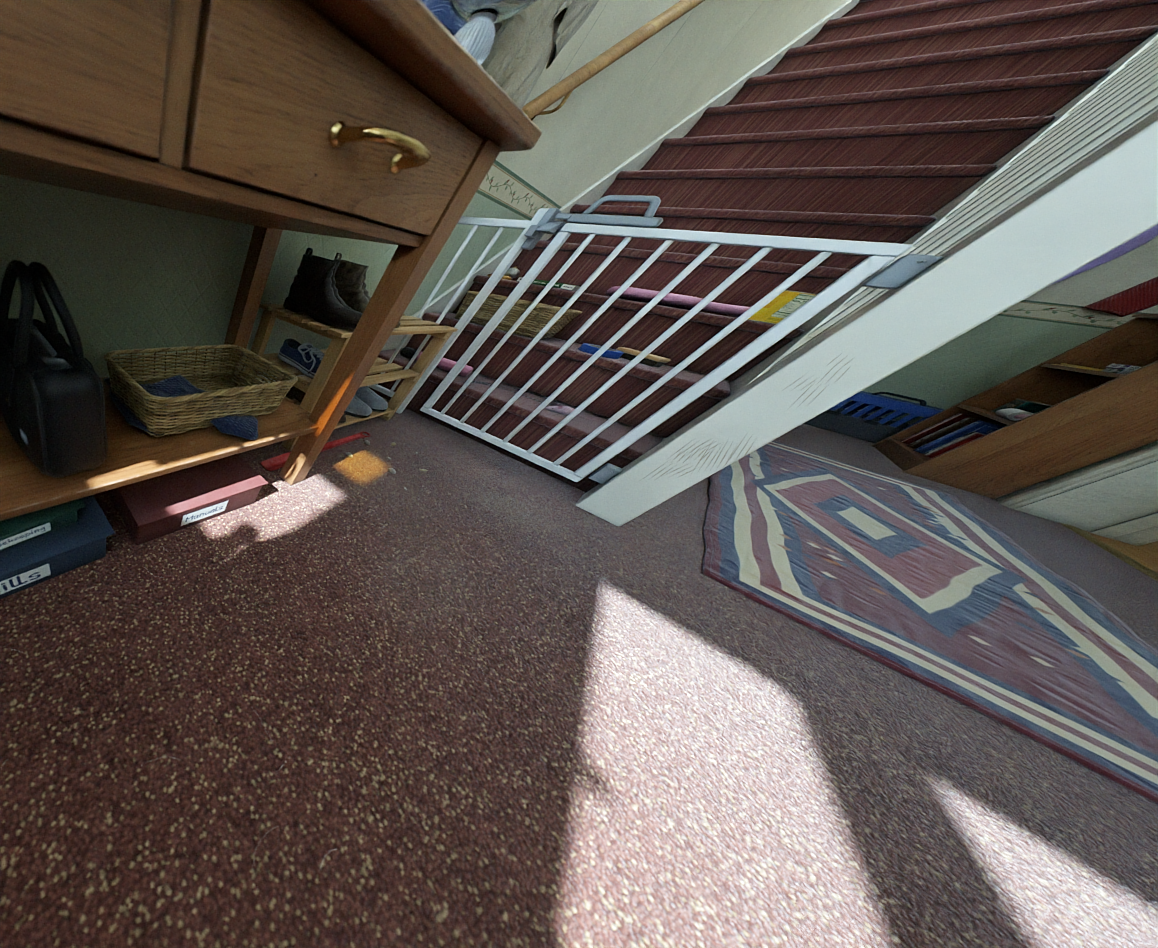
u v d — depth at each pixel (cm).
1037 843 38.8
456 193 40.4
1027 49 113.9
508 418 102.6
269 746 36.2
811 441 170.8
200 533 60.2
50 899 26.3
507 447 97.3
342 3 20.9
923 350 50.6
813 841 36.1
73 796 31.1
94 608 46.1
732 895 31.8
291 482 75.3
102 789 31.7
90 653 41.3
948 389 184.1
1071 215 42.4
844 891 33.1
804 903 32.0
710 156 140.3
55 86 17.7
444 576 59.9
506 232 129.4
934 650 61.2
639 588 64.5
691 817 36.3
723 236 63.2
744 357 64.3
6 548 44.9
